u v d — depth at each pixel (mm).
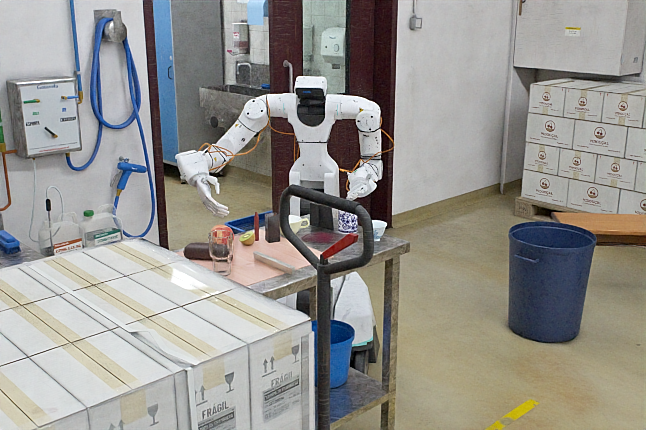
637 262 4842
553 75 6244
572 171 5444
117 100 3785
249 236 2583
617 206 5245
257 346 1434
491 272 4668
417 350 3672
